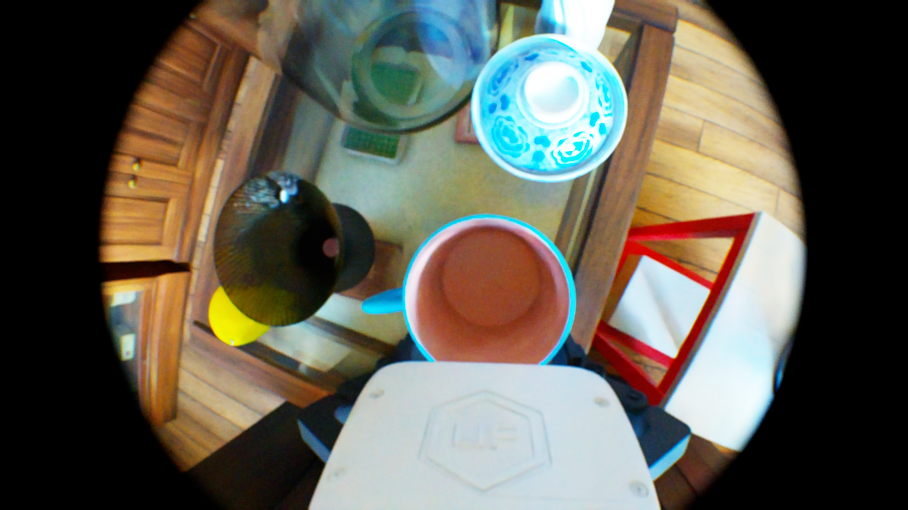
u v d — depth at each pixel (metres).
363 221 0.294
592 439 0.087
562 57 0.202
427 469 0.079
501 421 0.098
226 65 1.211
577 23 0.217
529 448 0.086
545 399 0.106
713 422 0.346
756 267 0.338
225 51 1.164
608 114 0.207
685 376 0.353
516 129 0.208
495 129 0.219
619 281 0.845
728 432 0.342
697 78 1.028
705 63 1.021
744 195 1.010
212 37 1.074
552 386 0.113
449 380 0.119
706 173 1.032
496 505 0.068
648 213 1.067
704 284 0.841
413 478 0.077
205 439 1.371
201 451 1.380
